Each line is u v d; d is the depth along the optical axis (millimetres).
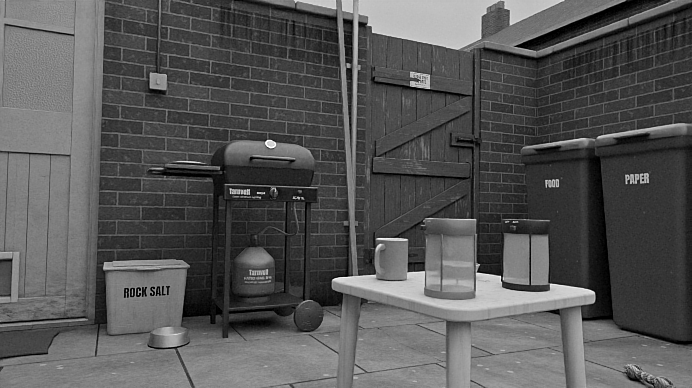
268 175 2355
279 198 2333
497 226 3642
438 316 858
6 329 2365
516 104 3749
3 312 2458
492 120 3643
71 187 2594
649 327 2409
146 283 2318
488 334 2407
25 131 2513
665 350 2192
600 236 2777
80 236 2607
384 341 2241
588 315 2748
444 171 3460
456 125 3541
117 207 2544
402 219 3304
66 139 2589
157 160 2632
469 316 837
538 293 1011
